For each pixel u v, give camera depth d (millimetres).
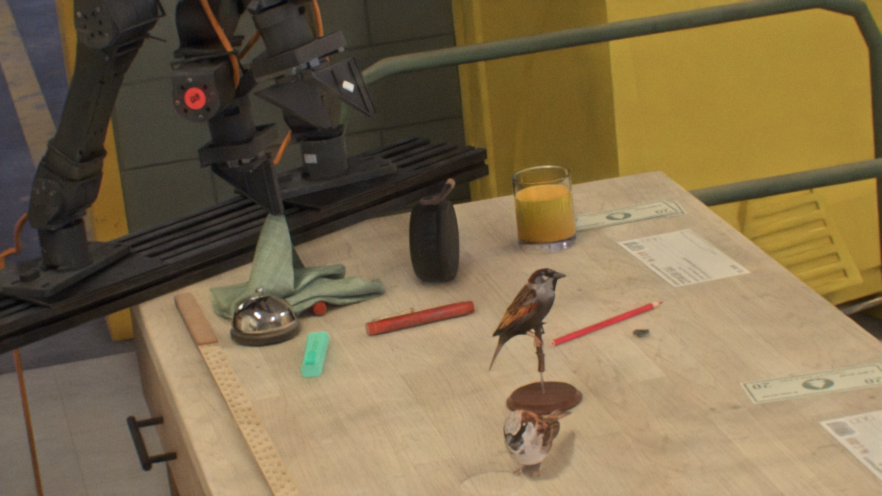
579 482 2560
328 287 3173
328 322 3117
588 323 3011
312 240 3450
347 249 3394
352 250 3388
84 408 5575
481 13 5216
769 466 2547
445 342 3002
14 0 10131
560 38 4220
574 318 3034
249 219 3444
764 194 4050
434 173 3586
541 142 5160
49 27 9550
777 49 5052
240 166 3124
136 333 3399
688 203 3427
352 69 2937
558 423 2620
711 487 2513
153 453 5274
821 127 5151
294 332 3073
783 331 2914
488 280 3205
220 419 2839
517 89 5158
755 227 5098
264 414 2839
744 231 5082
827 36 5104
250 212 3475
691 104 4984
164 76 5845
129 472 5188
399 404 2823
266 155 3167
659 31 4257
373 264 3319
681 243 3263
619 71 4860
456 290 3181
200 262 3322
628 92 4881
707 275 3131
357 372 2936
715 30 4970
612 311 3043
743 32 5003
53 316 3176
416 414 2789
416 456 2673
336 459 2689
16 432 5478
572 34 4224
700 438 2636
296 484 2635
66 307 3186
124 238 3413
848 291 5299
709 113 5010
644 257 3224
